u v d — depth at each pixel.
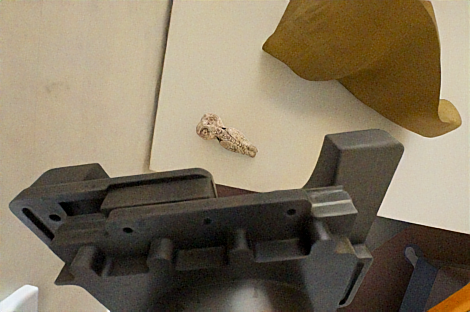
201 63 0.264
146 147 0.291
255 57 0.260
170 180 0.062
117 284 0.059
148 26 0.233
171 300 0.060
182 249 0.060
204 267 0.056
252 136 0.274
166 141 0.280
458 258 1.146
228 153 0.278
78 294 0.203
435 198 0.273
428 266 0.962
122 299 0.064
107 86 0.186
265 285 0.060
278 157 0.276
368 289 1.198
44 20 0.120
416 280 1.006
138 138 0.263
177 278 0.058
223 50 0.261
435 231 1.132
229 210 0.051
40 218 0.066
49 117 0.137
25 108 0.120
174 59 0.265
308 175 0.277
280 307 0.056
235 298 0.055
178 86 0.270
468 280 0.786
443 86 0.254
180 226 0.054
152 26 0.241
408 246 1.122
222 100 0.269
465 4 0.239
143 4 0.215
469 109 0.256
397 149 0.065
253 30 0.256
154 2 0.235
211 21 0.257
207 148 0.279
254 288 0.058
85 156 0.177
